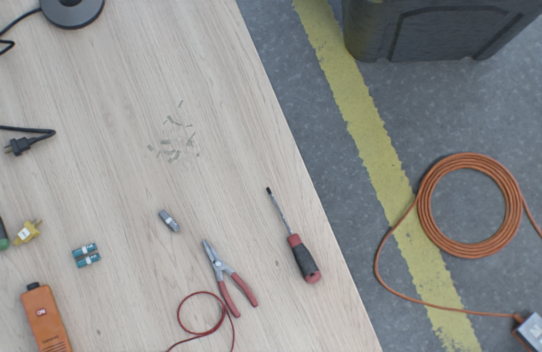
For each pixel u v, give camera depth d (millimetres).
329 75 3175
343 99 3157
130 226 2178
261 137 2227
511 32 2860
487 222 3066
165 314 2134
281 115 2240
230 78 2260
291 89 3164
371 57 3117
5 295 2141
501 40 2947
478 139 3128
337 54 3192
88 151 2218
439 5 2586
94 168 2209
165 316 2133
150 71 2263
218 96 2249
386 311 3000
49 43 2278
